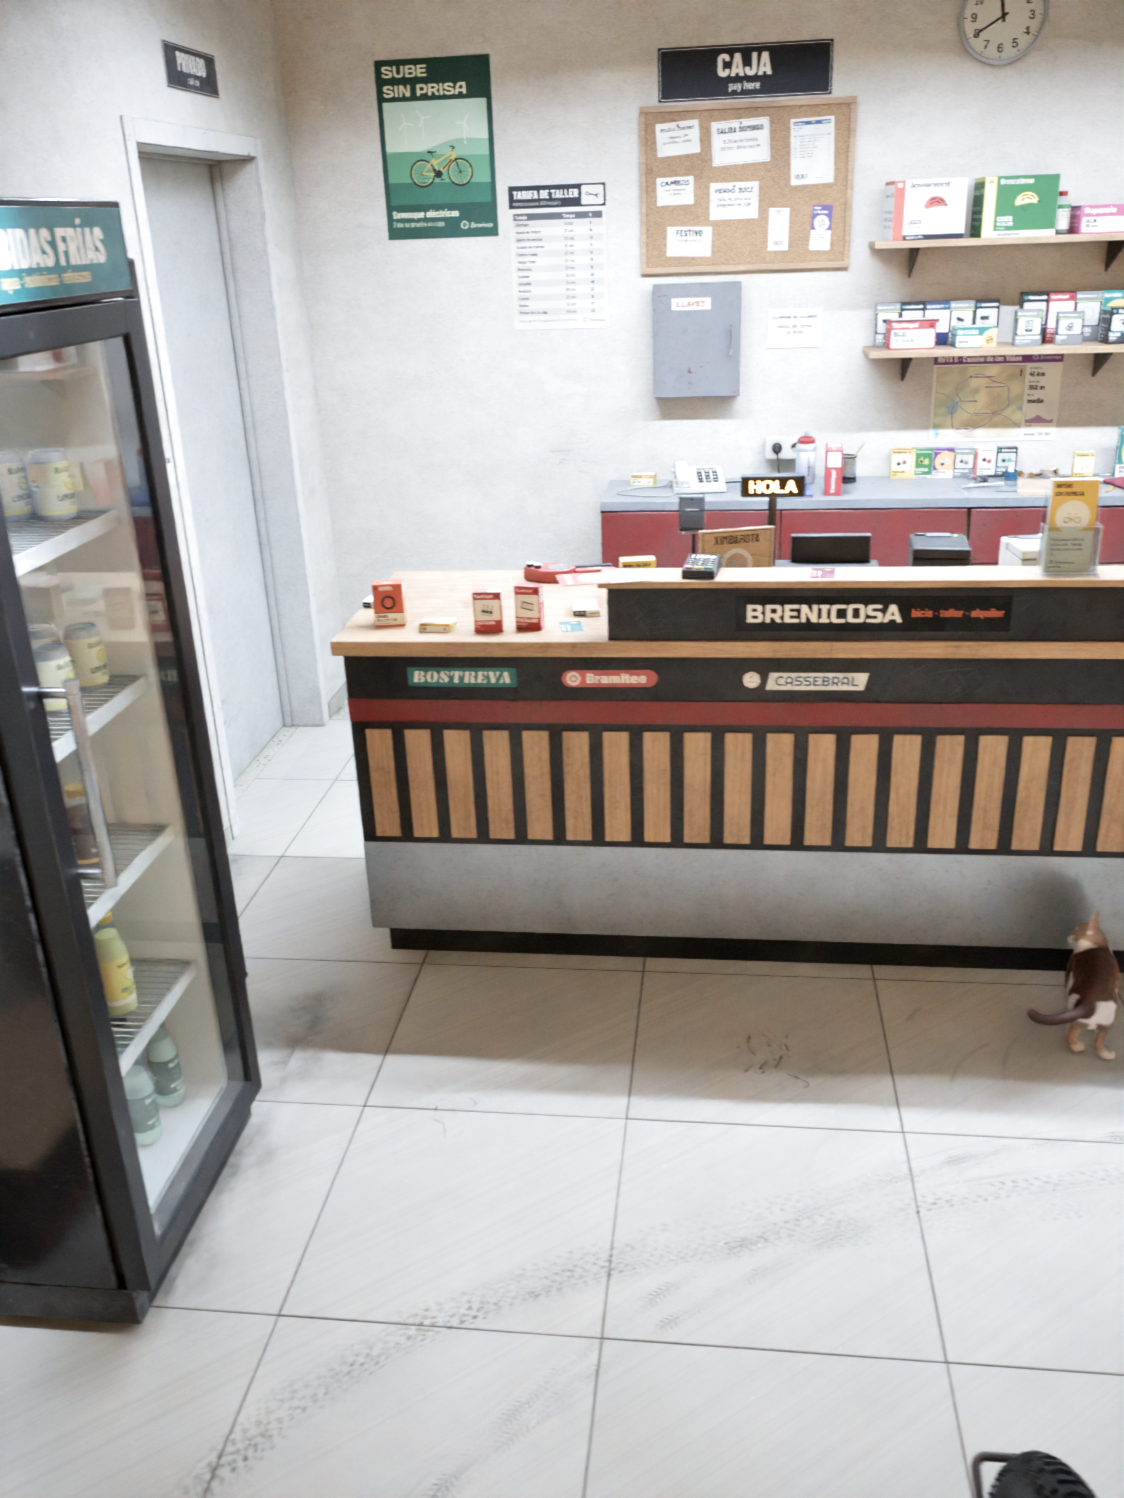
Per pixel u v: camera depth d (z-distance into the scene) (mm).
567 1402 2130
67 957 1975
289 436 4647
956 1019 3095
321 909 3714
